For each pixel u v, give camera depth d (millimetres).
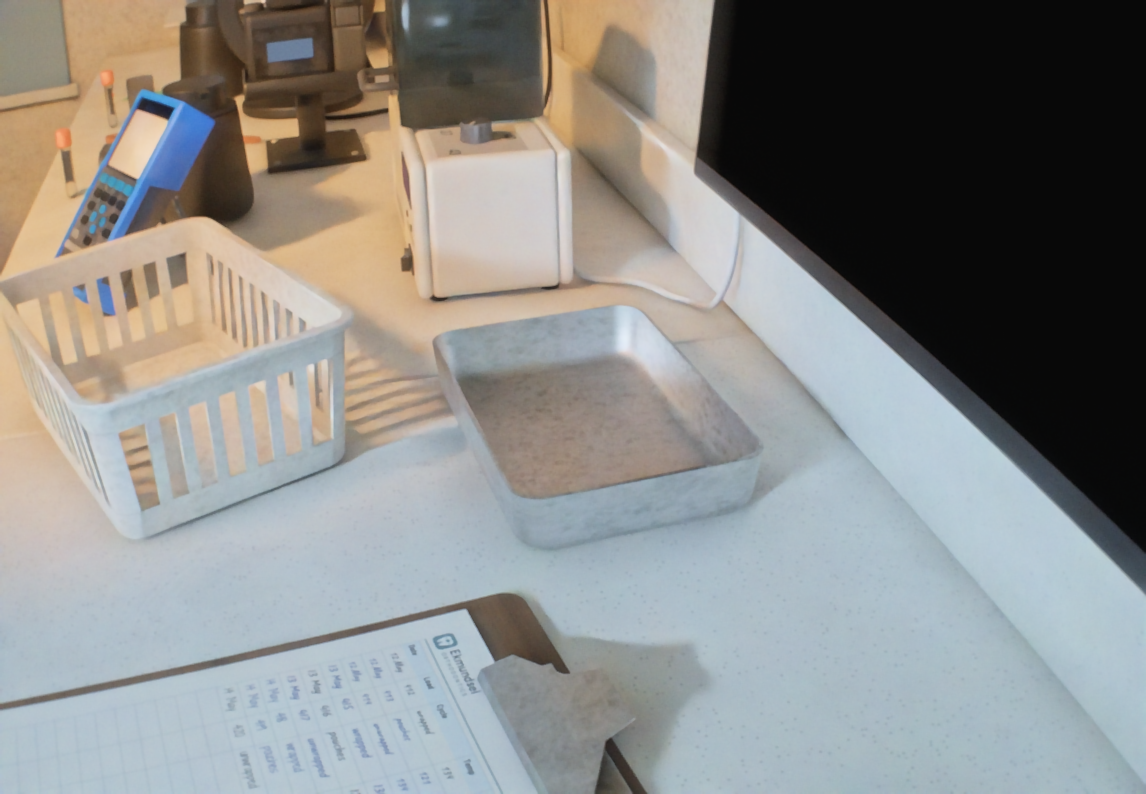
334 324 692
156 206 955
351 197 1196
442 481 730
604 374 841
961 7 413
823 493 709
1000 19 390
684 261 1026
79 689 557
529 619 609
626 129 1129
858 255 507
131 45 1966
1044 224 379
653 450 751
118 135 989
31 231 1162
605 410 797
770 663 578
